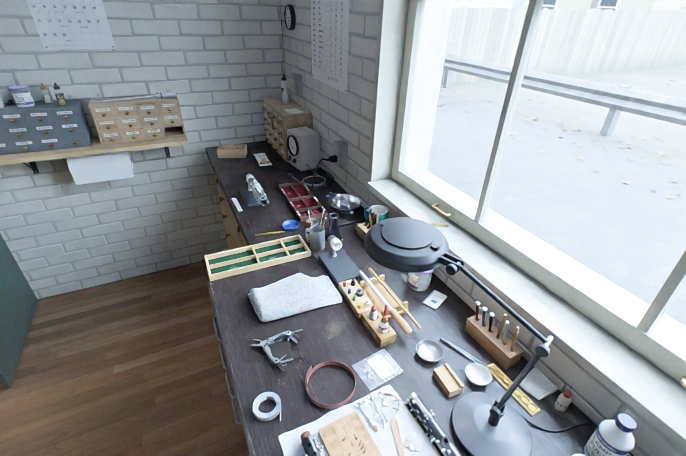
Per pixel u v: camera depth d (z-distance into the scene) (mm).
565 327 899
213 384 1882
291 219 1586
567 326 902
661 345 789
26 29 1746
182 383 1883
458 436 795
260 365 953
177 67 2082
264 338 1029
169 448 1614
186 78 2129
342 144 1722
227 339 1023
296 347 1005
